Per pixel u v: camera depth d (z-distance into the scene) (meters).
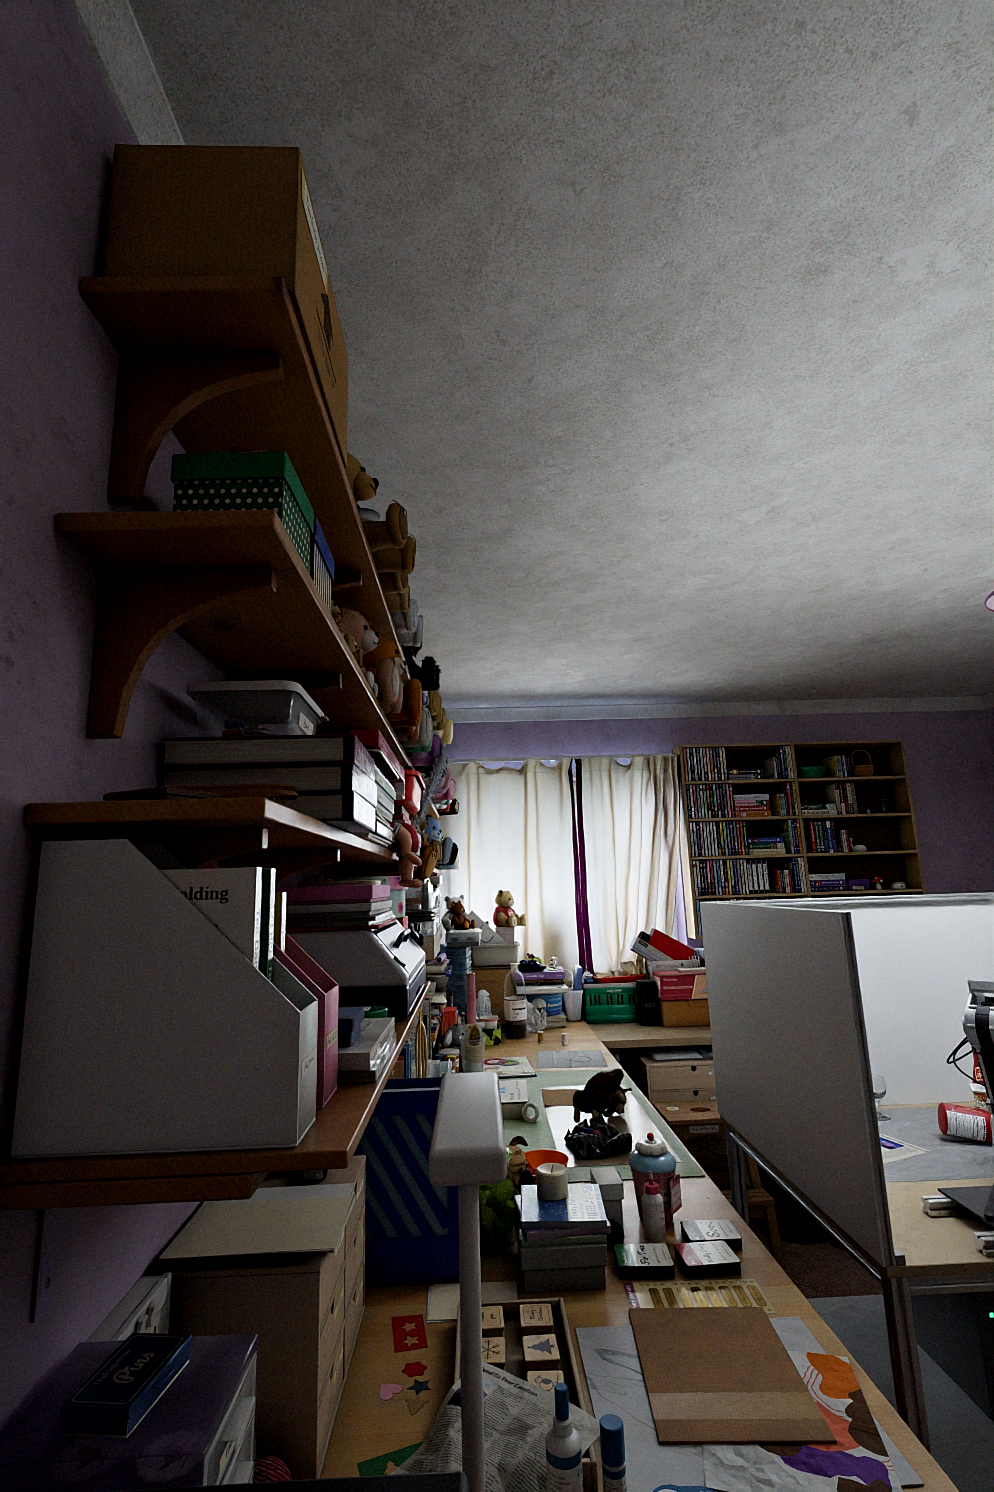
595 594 2.533
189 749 0.910
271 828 0.753
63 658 0.710
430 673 2.284
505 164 1.011
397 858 1.722
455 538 2.093
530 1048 2.978
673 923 4.068
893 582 2.510
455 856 2.965
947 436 1.676
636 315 1.288
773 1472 0.816
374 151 0.987
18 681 0.638
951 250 1.174
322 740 0.921
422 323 1.291
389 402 1.498
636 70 0.899
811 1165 1.562
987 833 4.057
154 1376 0.601
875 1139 1.339
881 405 1.557
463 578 2.367
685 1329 1.077
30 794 0.652
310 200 0.877
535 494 1.870
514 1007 3.192
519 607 2.630
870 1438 0.862
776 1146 1.745
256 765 0.914
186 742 0.912
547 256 1.161
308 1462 0.820
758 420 1.595
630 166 1.019
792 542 2.185
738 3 0.833
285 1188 1.037
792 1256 2.690
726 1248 1.281
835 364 1.428
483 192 1.051
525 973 3.458
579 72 0.899
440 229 1.108
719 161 1.016
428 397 1.487
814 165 1.026
